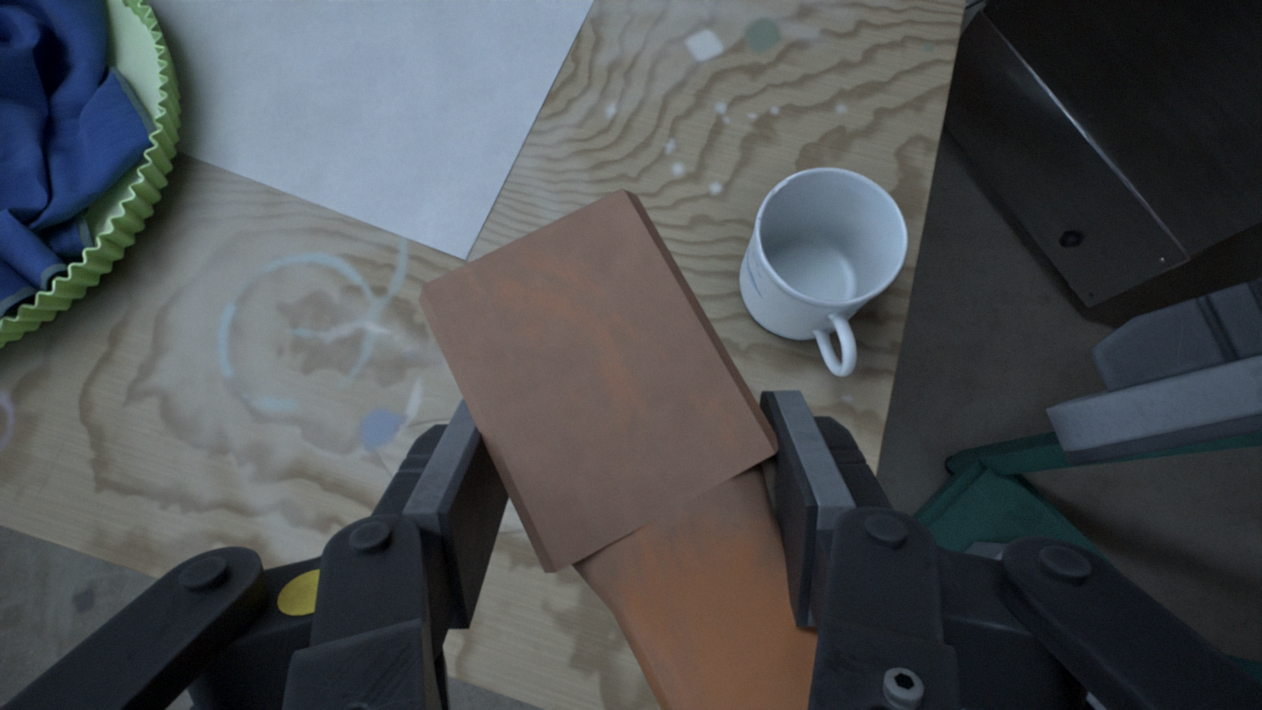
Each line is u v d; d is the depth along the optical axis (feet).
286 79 1.262
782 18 1.268
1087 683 0.217
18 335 1.127
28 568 3.937
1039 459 3.016
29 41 1.190
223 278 1.159
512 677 0.977
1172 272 4.211
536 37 1.271
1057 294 4.195
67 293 1.102
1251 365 0.200
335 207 1.187
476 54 1.265
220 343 1.127
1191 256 3.211
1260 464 3.885
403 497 0.333
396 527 0.286
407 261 1.158
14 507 1.065
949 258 4.280
